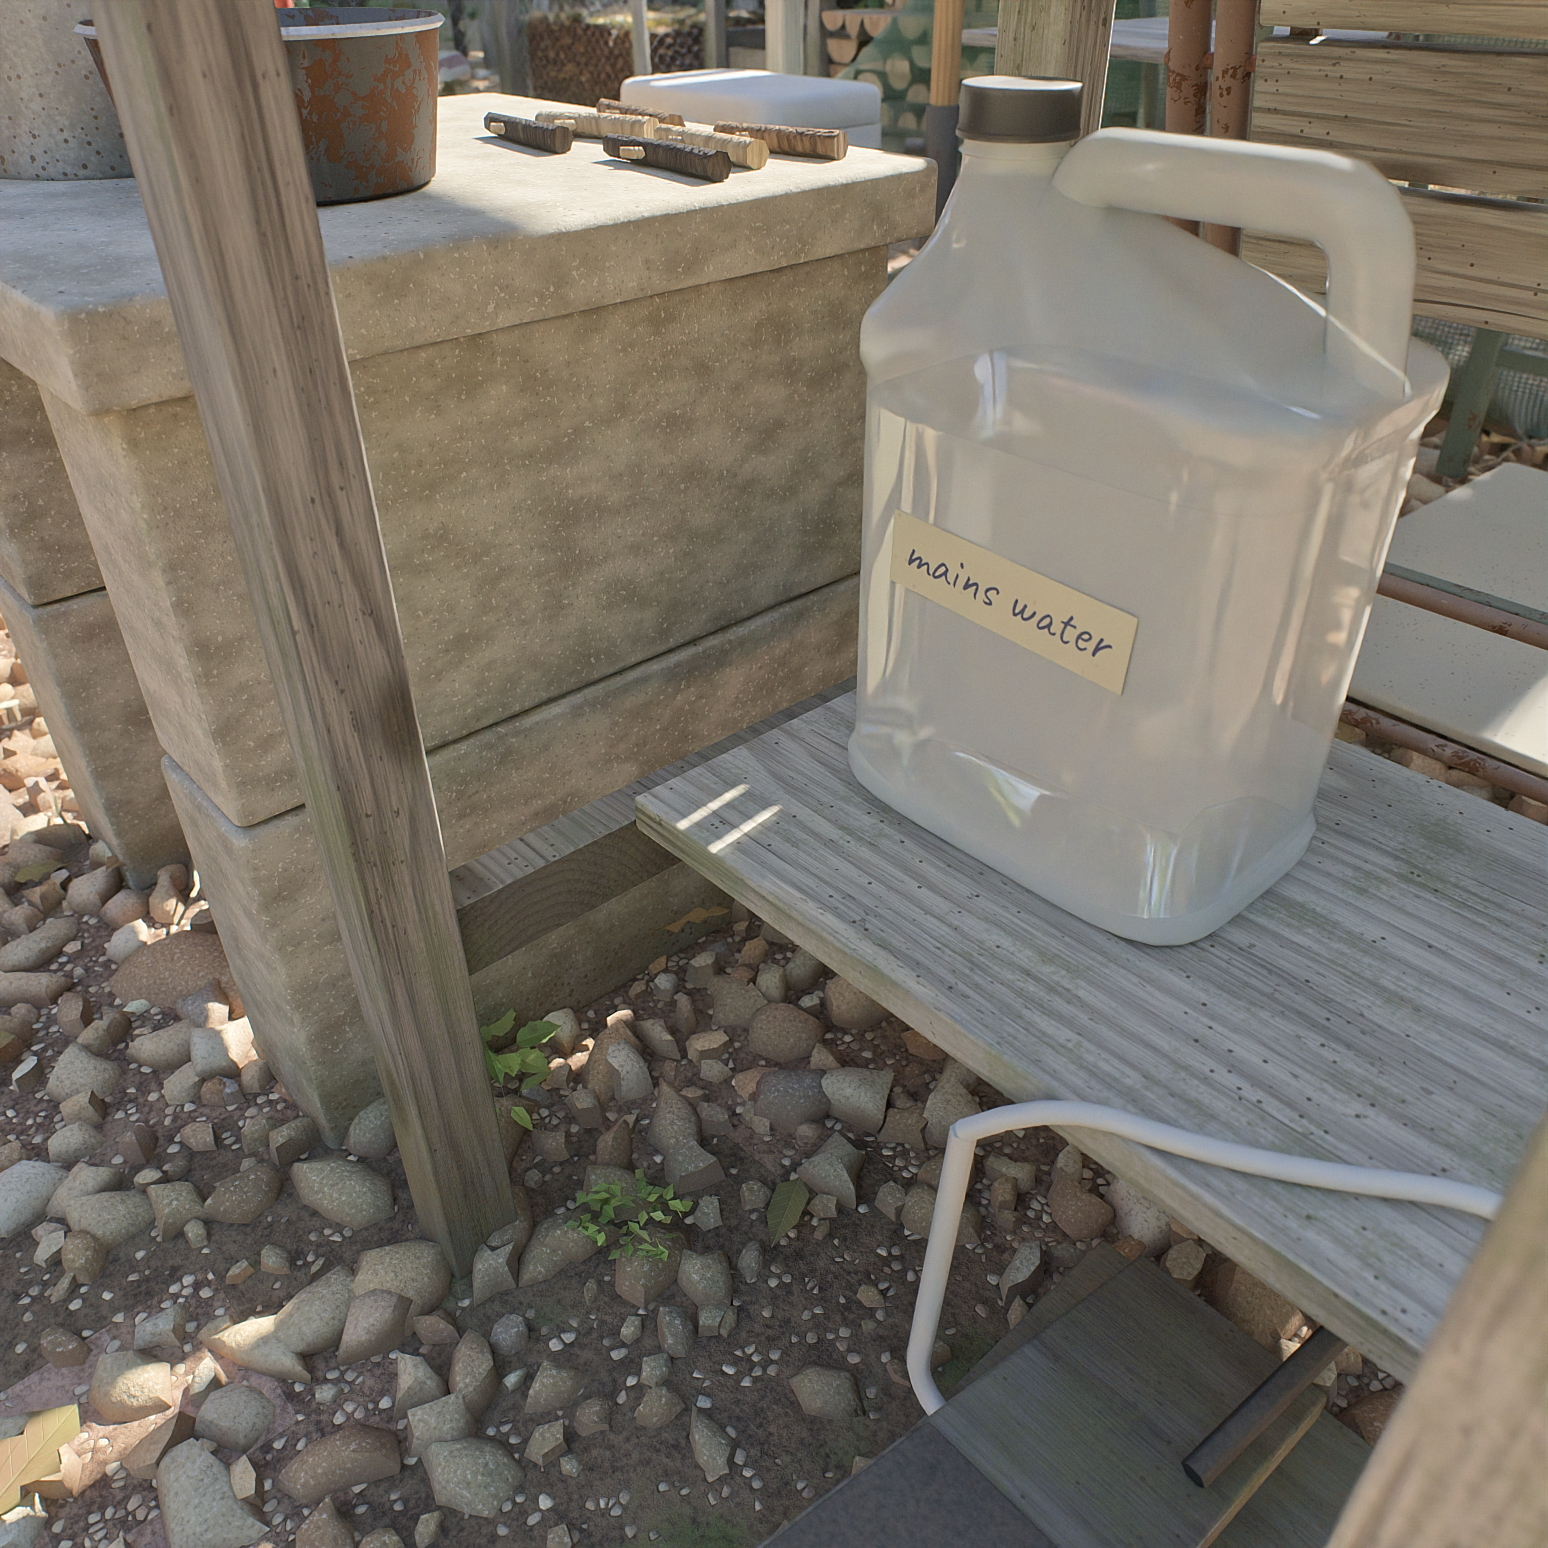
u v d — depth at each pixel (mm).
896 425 464
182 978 796
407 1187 673
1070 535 422
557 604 641
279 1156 681
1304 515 385
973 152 442
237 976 703
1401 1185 377
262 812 575
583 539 635
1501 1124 409
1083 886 482
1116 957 476
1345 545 413
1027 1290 617
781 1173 678
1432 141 583
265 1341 587
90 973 820
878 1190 667
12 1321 605
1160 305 398
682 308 617
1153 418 380
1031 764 478
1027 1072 430
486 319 527
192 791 608
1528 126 552
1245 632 403
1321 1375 573
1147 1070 430
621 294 567
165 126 335
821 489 739
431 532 574
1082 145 425
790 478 718
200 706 536
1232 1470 460
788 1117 703
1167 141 404
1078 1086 424
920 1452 433
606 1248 641
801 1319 603
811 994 790
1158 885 463
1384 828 542
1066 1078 427
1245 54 627
